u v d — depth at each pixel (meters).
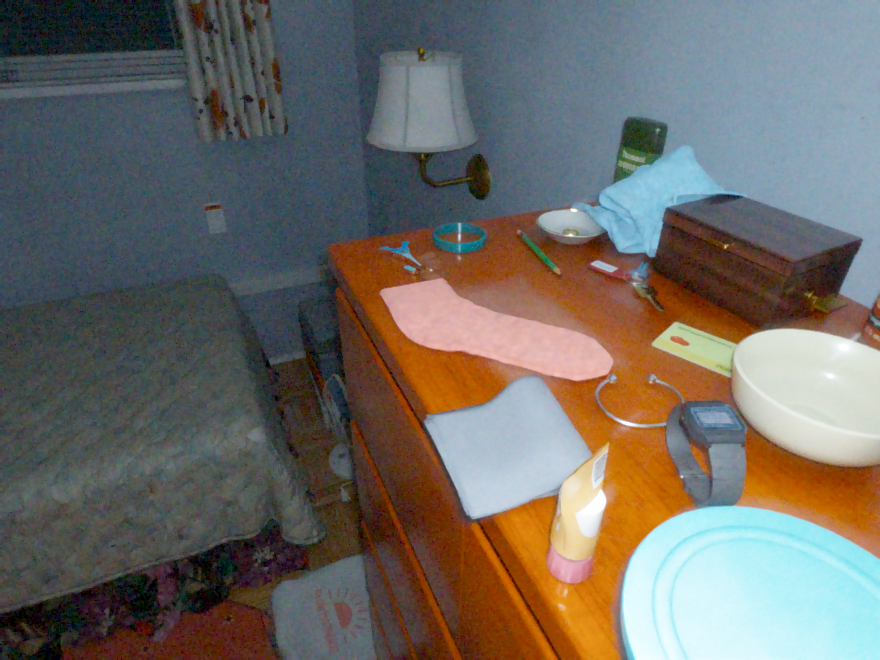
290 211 2.305
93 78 1.797
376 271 0.645
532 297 0.596
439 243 0.691
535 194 1.176
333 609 1.450
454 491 0.455
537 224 0.764
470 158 1.417
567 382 0.475
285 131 2.059
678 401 0.455
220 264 2.302
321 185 2.301
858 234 0.605
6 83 1.719
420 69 1.127
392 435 0.611
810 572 0.252
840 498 0.373
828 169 0.620
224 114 1.964
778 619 0.236
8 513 1.300
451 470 0.385
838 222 0.622
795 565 0.256
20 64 1.804
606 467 0.395
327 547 1.776
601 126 0.944
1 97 1.722
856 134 0.586
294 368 2.559
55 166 1.910
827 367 0.446
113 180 1.999
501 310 0.574
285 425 2.189
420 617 0.685
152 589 1.523
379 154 2.102
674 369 0.491
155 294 2.080
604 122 0.935
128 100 1.897
